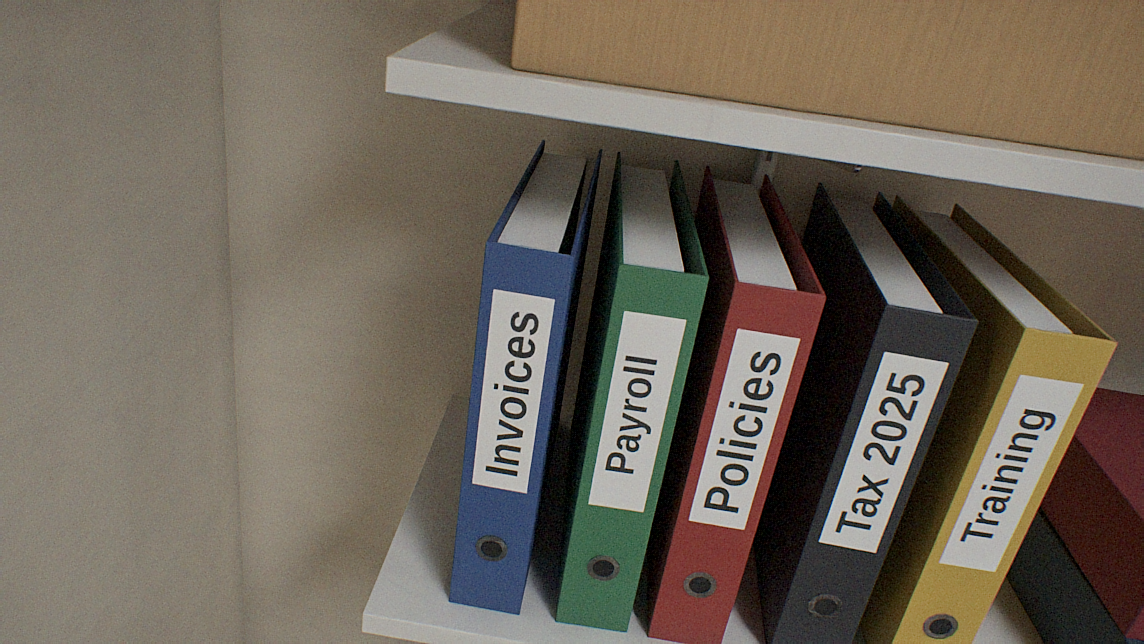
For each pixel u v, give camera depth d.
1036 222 0.785
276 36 0.785
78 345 0.643
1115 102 0.441
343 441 0.975
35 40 0.542
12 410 0.579
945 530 0.565
